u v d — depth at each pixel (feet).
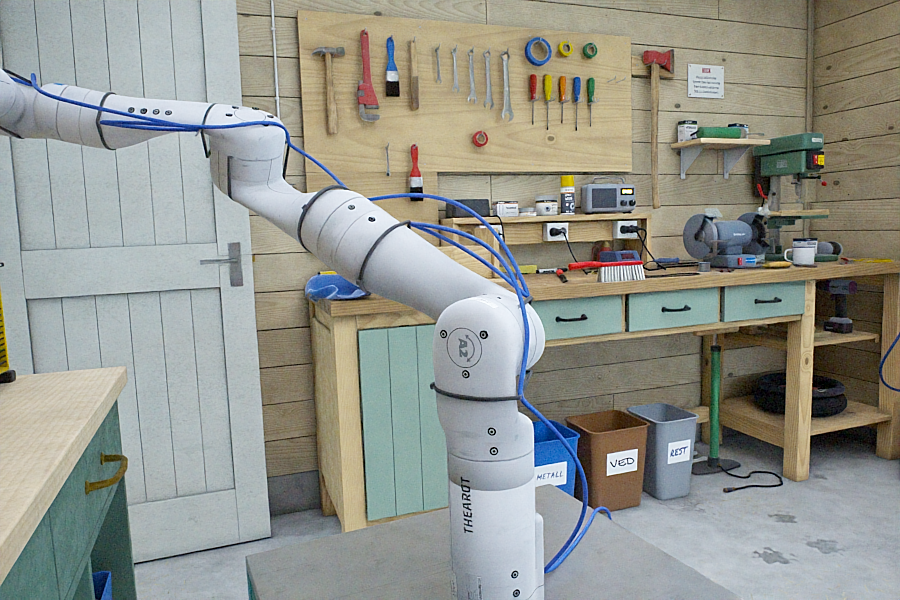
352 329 6.345
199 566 6.953
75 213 6.524
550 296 6.916
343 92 7.858
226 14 6.846
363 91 7.778
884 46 9.287
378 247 2.281
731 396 10.540
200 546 7.252
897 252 9.336
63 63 6.361
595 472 7.810
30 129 2.601
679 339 10.066
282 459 8.125
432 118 8.271
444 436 6.732
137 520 6.976
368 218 2.317
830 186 10.308
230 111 2.605
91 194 6.563
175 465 7.111
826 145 10.321
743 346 10.527
